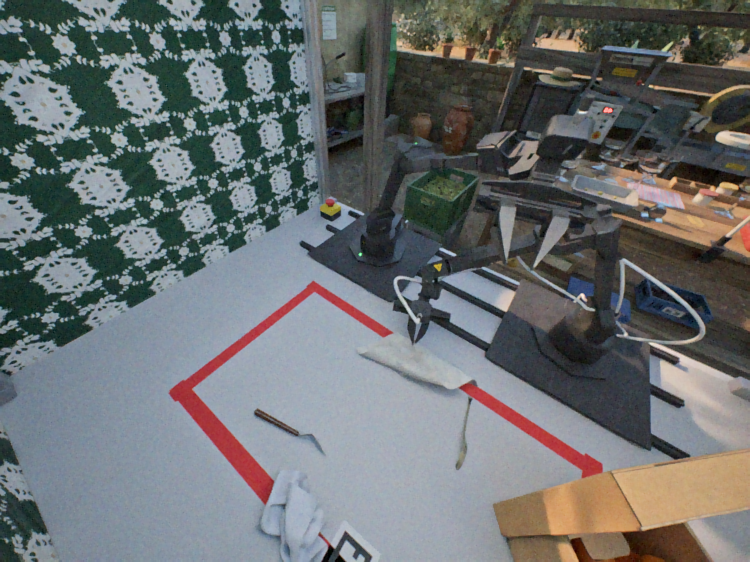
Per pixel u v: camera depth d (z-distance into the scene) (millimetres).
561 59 2851
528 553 442
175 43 643
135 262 784
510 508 477
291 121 988
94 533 485
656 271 2329
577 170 1612
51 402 633
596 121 2586
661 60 2193
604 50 2336
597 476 307
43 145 552
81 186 623
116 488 530
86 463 555
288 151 1035
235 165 893
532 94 2742
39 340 687
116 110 614
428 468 576
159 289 875
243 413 636
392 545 492
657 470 293
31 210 578
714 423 669
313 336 790
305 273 972
